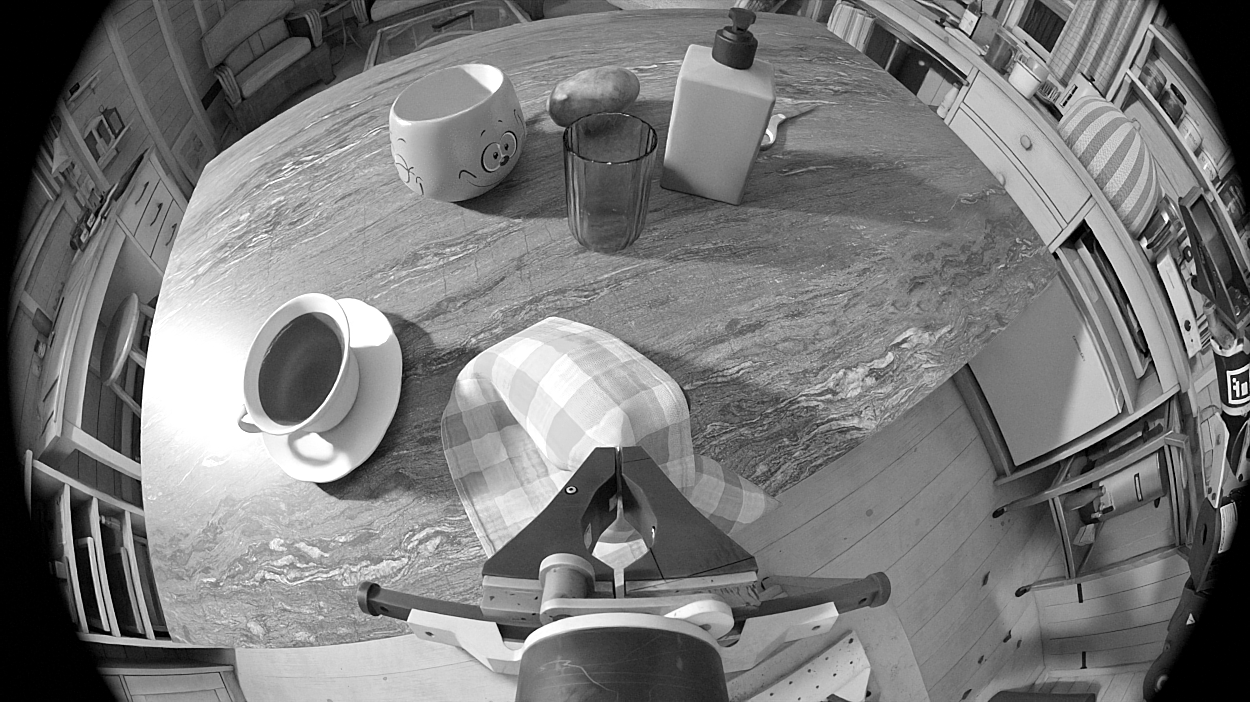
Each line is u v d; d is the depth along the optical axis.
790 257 0.369
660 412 0.214
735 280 0.351
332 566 0.220
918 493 1.010
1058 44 0.499
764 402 0.305
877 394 0.314
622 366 0.225
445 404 0.285
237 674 0.513
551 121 0.435
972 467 1.049
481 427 0.276
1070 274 0.628
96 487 0.352
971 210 0.456
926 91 1.228
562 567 0.110
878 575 0.113
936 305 0.364
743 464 0.283
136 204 0.522
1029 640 0.720
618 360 0.228
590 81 0.377
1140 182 0.306
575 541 0.134
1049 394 0.771
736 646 0.098
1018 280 0.407
